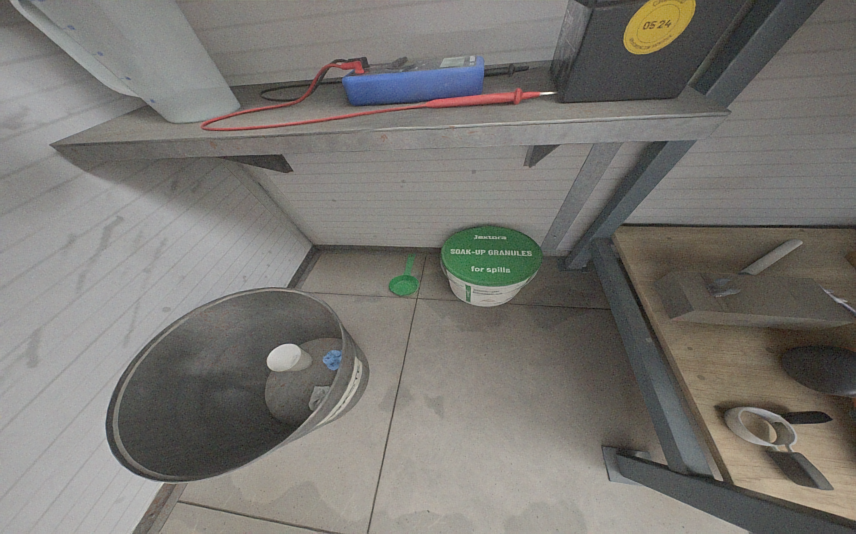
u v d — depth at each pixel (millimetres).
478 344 668
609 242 663
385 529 458
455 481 492
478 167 563
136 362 424
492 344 664
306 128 280
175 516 496
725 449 344
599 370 599
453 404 580
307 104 341
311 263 923
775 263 527
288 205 751
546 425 538
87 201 381
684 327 457
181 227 507
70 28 244
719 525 425
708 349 429
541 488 474
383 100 302
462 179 598
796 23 280
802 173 497
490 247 643
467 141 263
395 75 279
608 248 616
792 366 380
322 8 355
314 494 499
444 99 274
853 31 322
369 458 528
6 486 327
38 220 338
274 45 400
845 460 326
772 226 628
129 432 366
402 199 680
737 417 346
